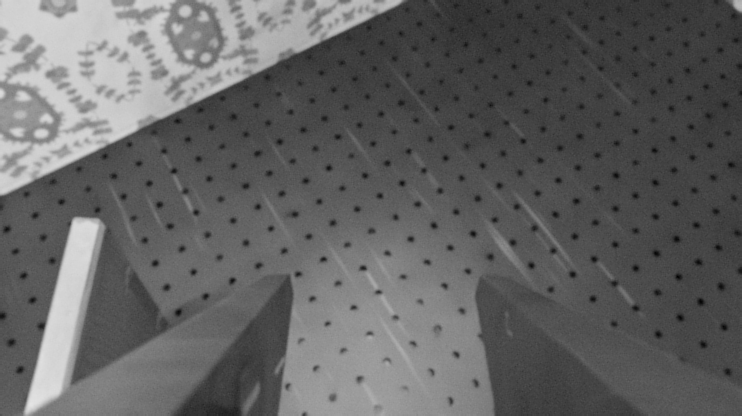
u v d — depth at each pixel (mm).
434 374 393
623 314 412
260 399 101
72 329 188
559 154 475
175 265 430
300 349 401
